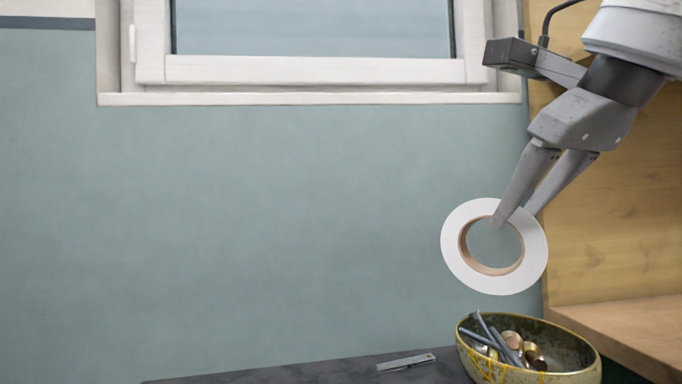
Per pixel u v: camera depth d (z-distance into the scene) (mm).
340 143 625
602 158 662
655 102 686
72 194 557
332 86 707
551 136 256
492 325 466
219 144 594
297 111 617
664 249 673
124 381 554
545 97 651
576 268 643
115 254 562
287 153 610
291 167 610
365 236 624
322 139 621
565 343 407
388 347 620
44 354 540
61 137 558
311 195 613
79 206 557
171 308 570
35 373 537
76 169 559
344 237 618
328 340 605
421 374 429
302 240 607
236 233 591
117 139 570
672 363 431
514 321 458
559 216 643
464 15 734
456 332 410
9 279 538
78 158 560
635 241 664
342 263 615
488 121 670
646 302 637
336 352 606
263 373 447
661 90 690
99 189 563
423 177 645
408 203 638
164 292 570
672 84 694
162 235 573
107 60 608
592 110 247
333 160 622
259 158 603
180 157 584
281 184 606
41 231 547
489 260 657
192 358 571
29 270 542
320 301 606
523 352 415
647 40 220
